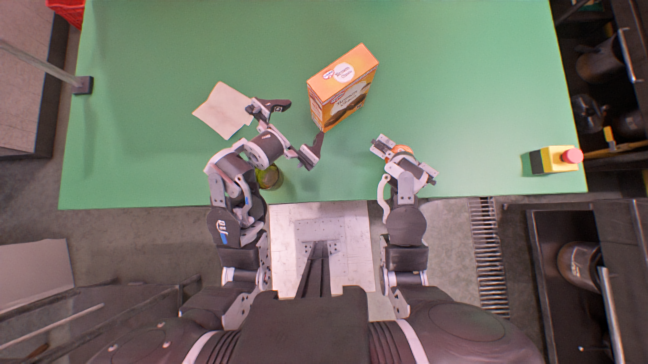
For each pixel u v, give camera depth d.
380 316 1.275
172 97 0.623
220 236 0.330
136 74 0.636
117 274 1.347
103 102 0.627
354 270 0.863
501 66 0.609
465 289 1.282
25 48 1.339
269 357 0.147
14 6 1.292
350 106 0.542
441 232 1.329
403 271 0.386
